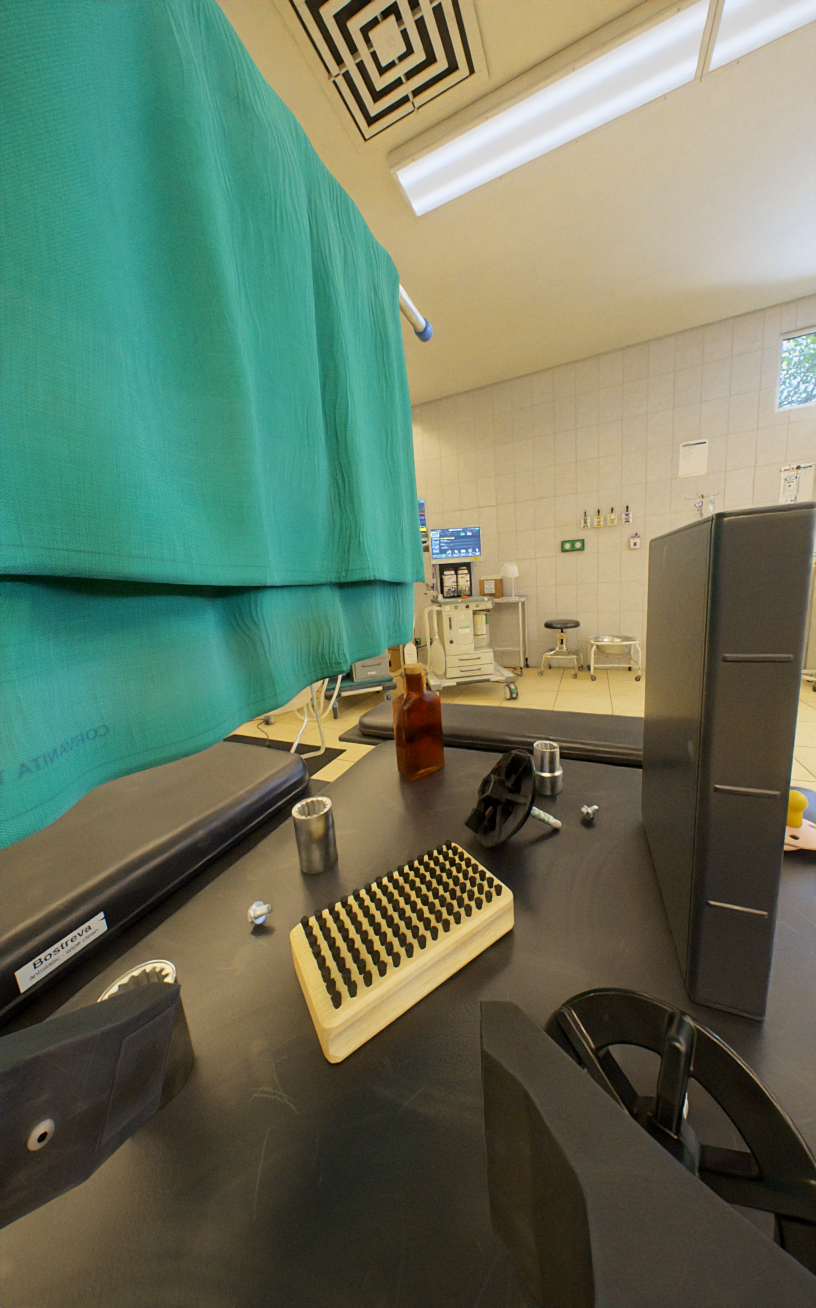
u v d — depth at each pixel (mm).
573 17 1346
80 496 152
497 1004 93
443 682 3259
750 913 169
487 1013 89
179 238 195
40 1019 245
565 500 3852
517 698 3268
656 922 232
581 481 3764
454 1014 189
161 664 208
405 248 2247
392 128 1632
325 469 314
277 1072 170
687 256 2457
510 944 224
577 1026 135
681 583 200
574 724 559
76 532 153
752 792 160
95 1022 84
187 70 191
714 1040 116
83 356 149
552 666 4199
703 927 179
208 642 235
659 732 255
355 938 209
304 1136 149
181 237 195
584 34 1392
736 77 1548
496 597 4163
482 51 1410
